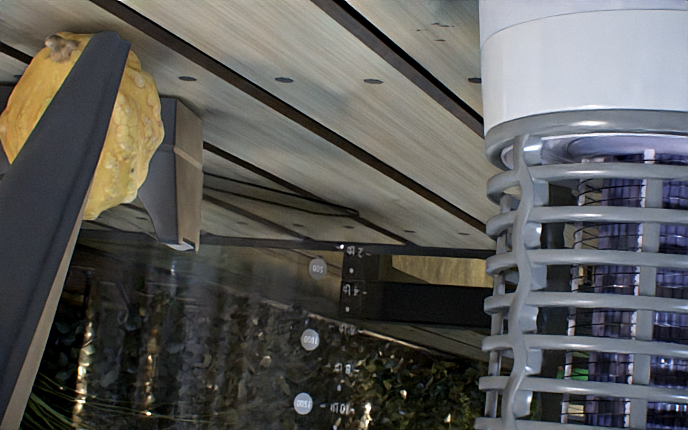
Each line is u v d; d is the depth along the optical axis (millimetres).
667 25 391
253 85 647
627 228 426
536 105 411
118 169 558
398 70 582
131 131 552
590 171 397
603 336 416
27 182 105
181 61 602
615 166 394
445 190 844
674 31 390
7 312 96
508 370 4563
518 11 418
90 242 2121
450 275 3430
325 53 566
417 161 766
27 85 554
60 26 566
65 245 102
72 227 104
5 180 105
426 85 609
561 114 404
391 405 3226
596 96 397
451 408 3928
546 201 411
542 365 469
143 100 564
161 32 570
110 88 114
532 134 412
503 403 409
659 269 420
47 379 2456
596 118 397
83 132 110
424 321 1809
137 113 557
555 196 482
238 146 774
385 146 735
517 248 413
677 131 390
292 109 687
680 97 390
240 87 641
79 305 3468
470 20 505
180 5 521
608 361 414
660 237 421
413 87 606
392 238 1075
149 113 566
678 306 386
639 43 393
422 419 3757
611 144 423
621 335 421
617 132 397
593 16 399
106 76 115
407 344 3679
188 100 675
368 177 827
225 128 730
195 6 520
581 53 400
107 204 572
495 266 426
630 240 425
